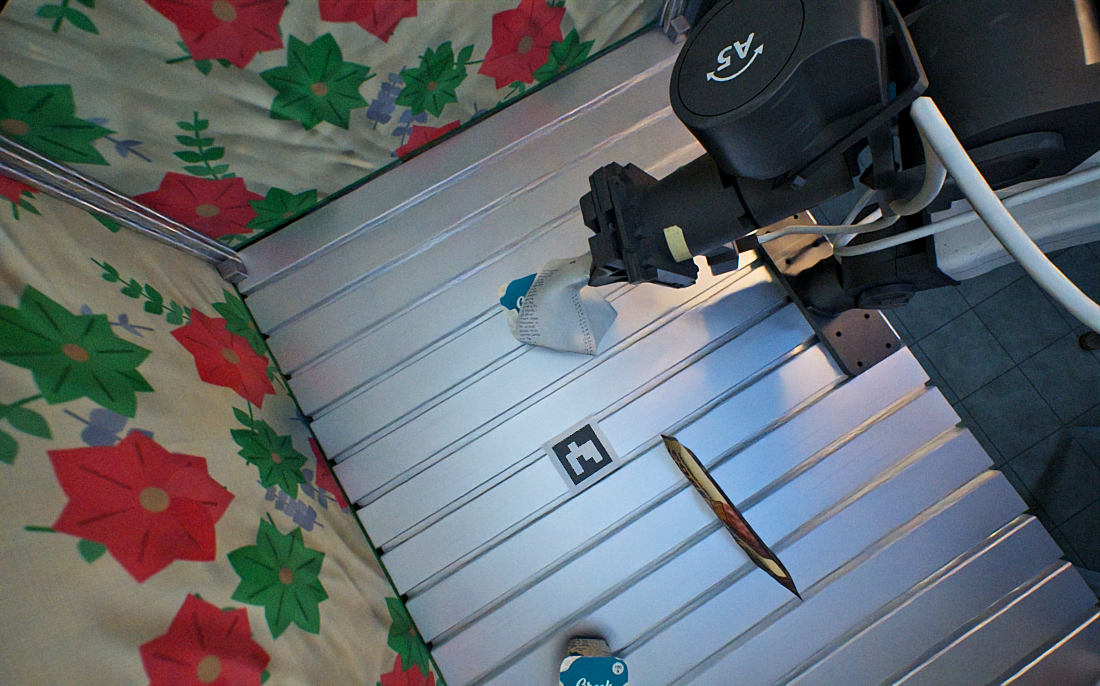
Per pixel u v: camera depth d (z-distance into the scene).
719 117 0.163
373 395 0.447
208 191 0.387
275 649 0.267
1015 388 1.333
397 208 0.478
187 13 0.272
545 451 0.442
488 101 0.476
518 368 0.453
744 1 0.161
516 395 0.449
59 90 0.272
